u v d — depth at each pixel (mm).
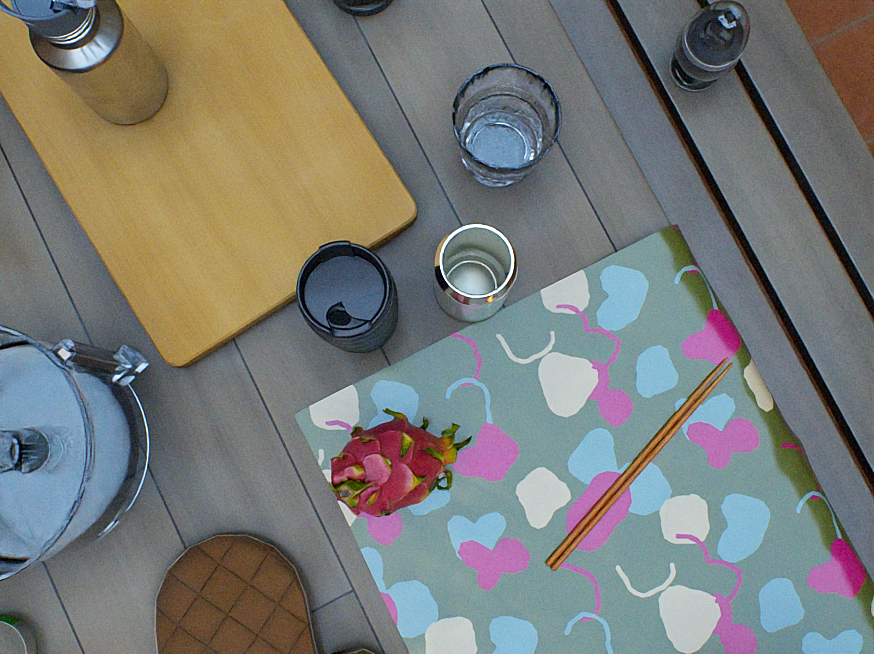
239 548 768
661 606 786
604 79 1158
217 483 797
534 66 846
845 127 1152
